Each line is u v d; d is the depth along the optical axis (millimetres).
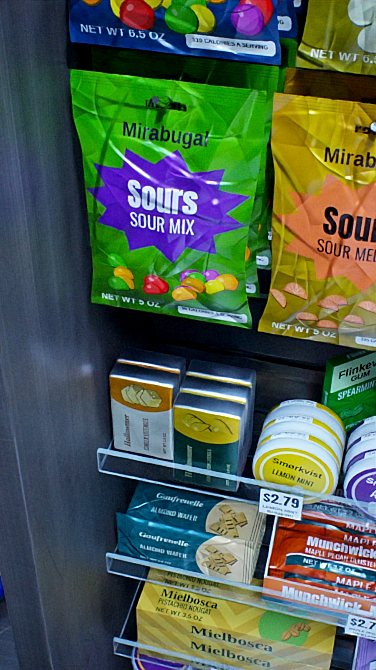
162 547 917
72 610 844
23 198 573
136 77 587
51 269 641
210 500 960
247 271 703
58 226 640
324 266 622
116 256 667
